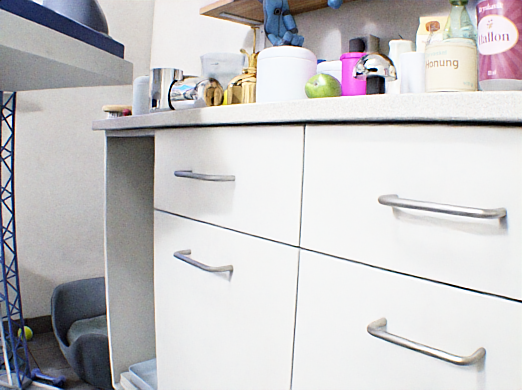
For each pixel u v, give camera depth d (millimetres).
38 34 537
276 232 640
